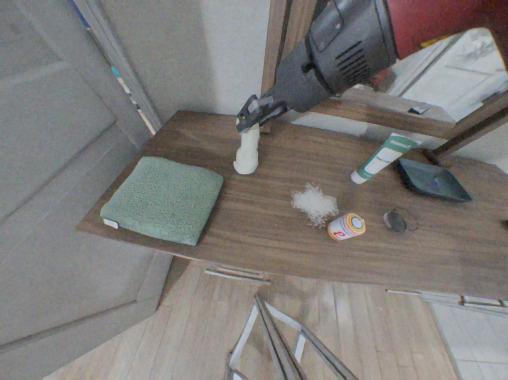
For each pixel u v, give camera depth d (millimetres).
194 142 376
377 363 661
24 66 230
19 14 213
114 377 583
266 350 685
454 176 372
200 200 236
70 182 330
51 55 263
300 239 242
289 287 869
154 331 698
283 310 795
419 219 277
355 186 321
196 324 732
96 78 351
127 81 420
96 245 407
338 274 211
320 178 328
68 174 326
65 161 311
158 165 264
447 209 298
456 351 686
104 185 420
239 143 383
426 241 248
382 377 629
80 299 365
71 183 332
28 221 260
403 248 239
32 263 266
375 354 683
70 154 319
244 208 271
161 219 201
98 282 418
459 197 315
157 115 528
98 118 374
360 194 308
